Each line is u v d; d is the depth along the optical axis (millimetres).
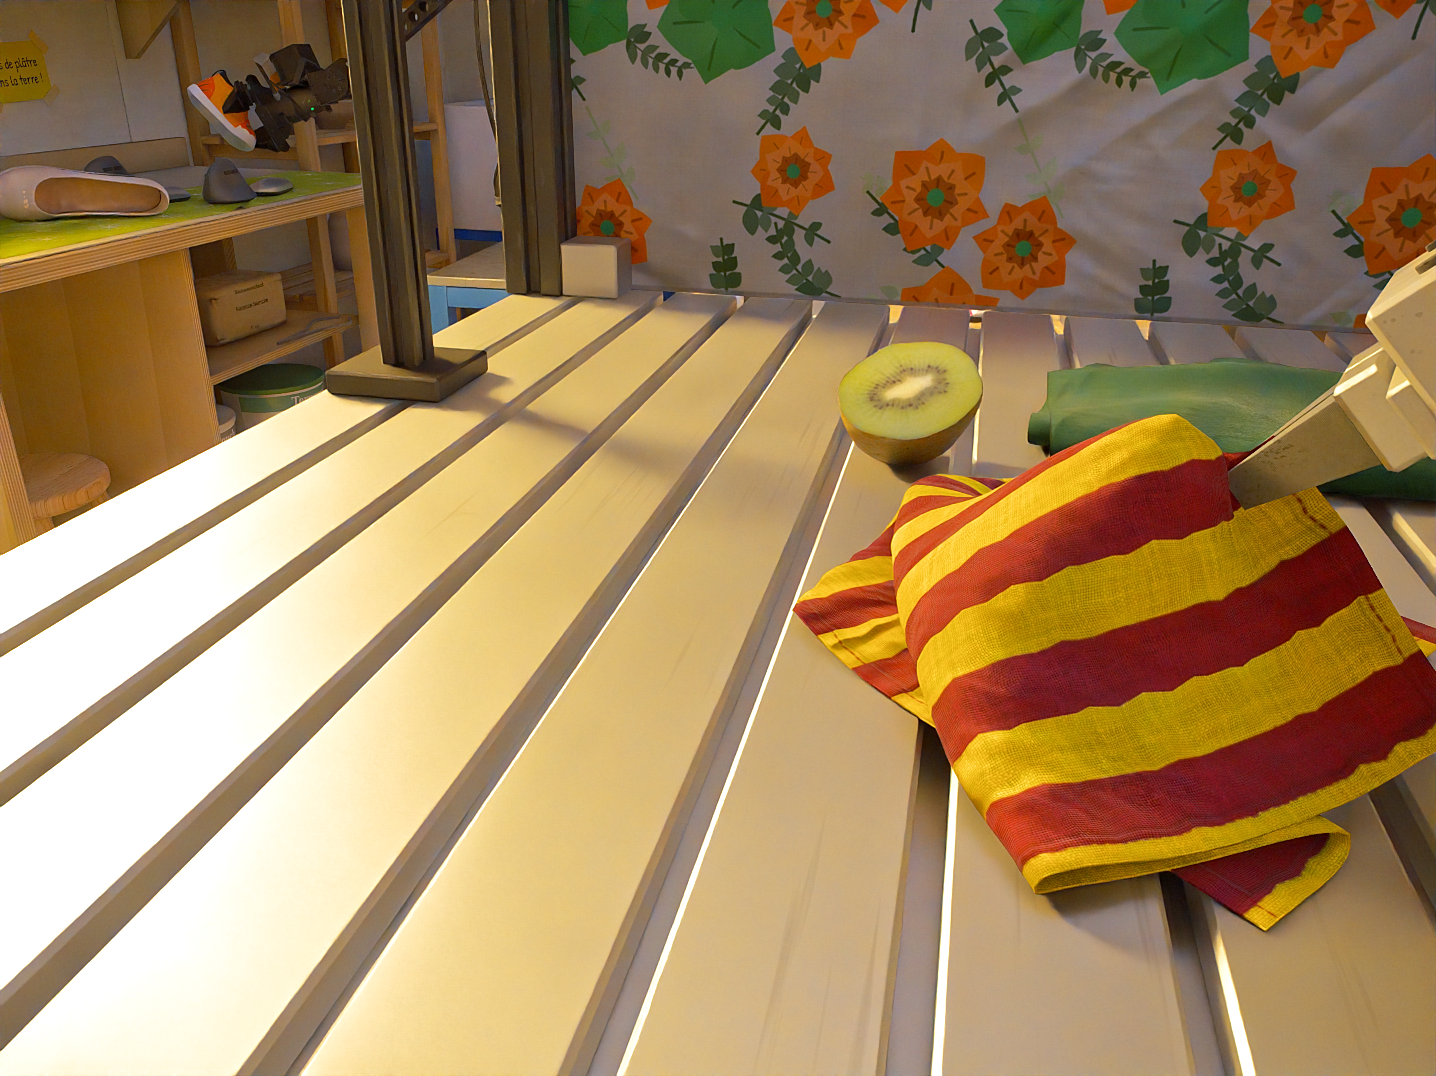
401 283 544
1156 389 529
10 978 211
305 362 3044
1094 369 551
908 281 756
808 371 607
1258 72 664
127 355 1917
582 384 578
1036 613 269
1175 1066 196
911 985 228
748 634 338
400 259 540
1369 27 644
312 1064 194
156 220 1769
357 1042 198
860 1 695
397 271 542
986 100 702
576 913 229
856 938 223
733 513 423
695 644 331
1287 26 652
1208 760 257
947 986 212
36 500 1711
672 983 212
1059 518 276
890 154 726
